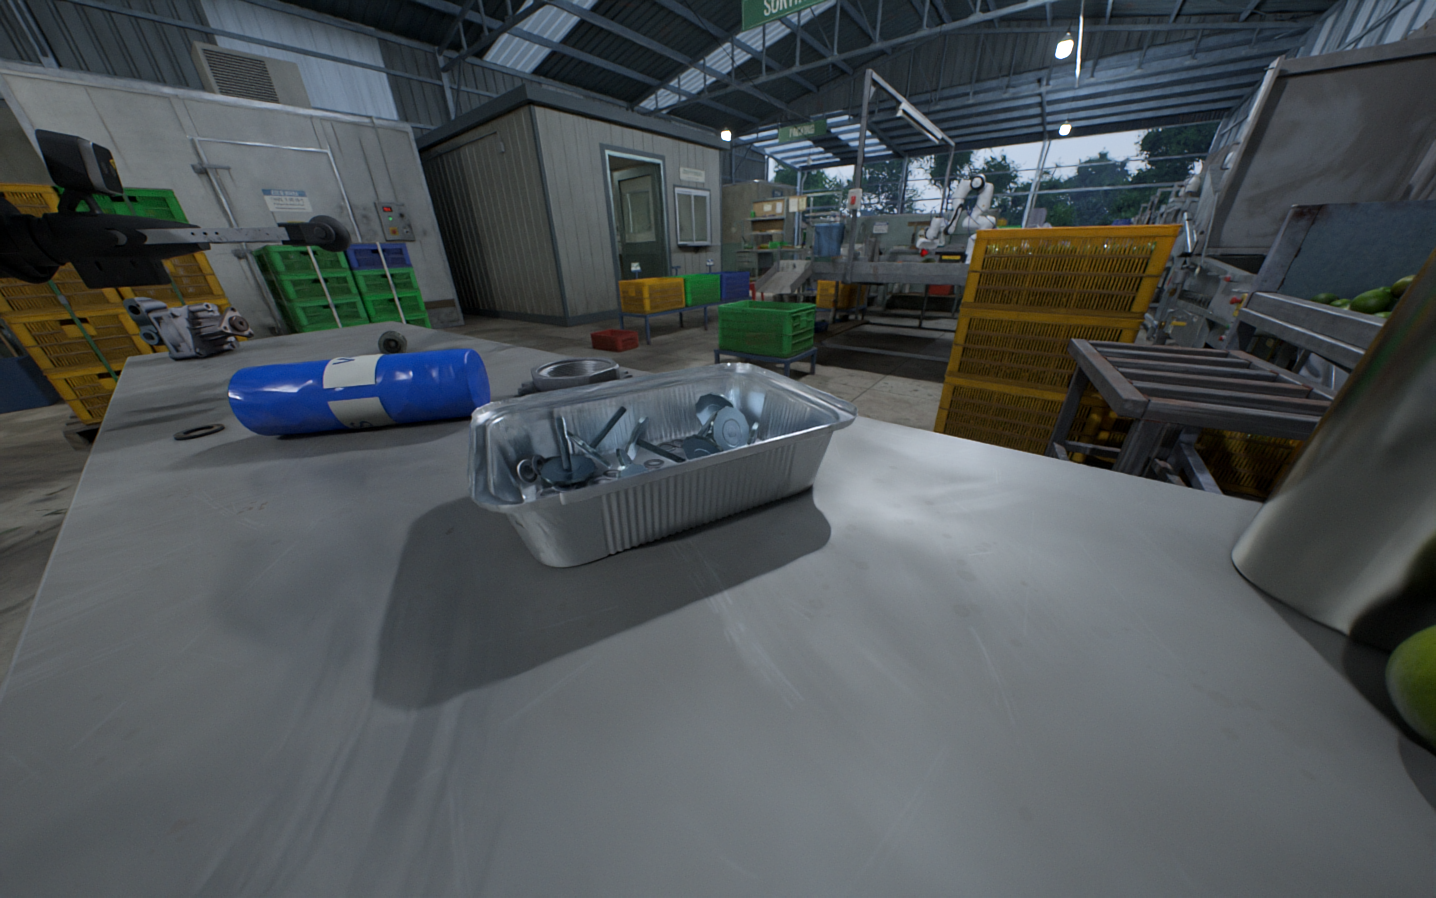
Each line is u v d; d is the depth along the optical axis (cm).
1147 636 15.8
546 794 11.8
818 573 19.7
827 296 496.0
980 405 183.2
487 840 10.8
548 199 486.7
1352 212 113.6
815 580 19.2
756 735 13.1
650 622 17.3
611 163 780.3
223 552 22.1
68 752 12.9
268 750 12.9
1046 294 156.2
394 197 507.6
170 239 40.9
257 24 544.1
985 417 183.2
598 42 779.0
